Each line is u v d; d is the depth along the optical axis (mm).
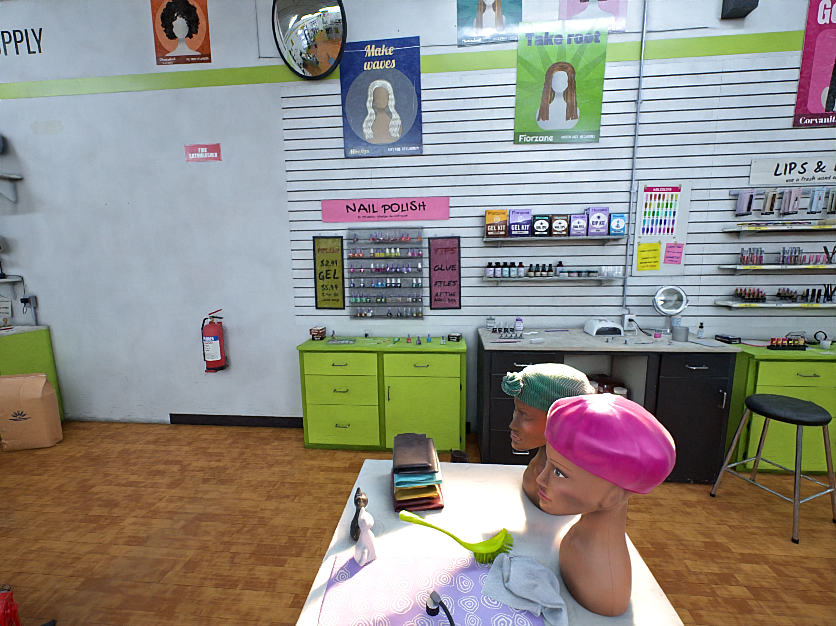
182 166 2872
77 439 2975
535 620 652
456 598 697
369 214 2787
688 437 2239
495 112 2600
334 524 1985
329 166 2766
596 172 2598
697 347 2151
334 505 2138
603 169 2591
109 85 2827
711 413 2204
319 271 2893
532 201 2668
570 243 2688
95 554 1804
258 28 2663
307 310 2957
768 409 1916
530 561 741
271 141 2778
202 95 2774
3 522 2035
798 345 2366
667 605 678
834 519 1945
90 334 3176
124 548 1839
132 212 2969
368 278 2876
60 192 3001
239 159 2822
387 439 2694
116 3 2729
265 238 2898
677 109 2490
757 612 1468
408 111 2647
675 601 1519
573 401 698
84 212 3008
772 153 2488
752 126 2464
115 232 3009
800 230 2536
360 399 2666
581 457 629
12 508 2150
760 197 2525
